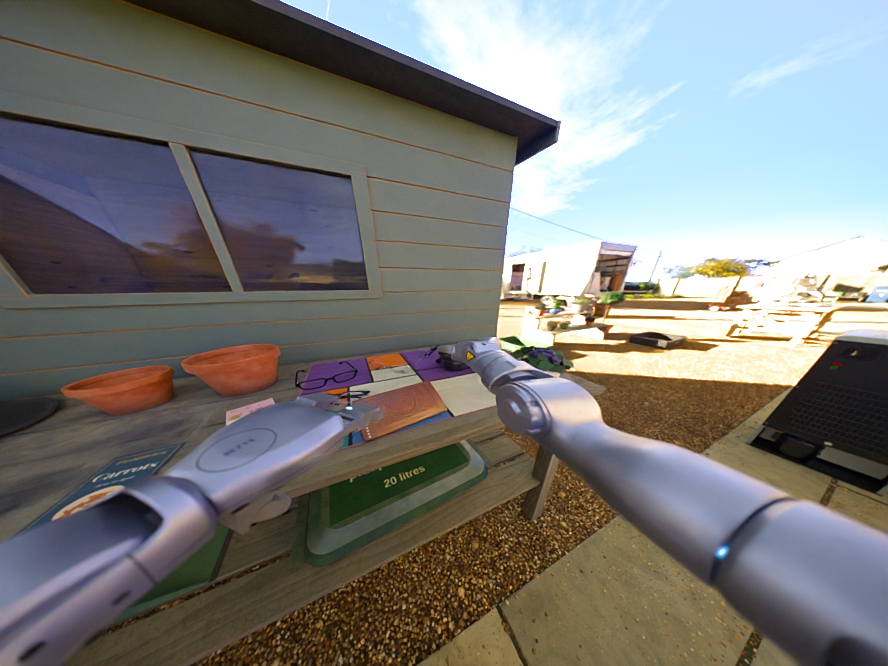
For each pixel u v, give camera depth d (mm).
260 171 976
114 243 1148
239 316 572
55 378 481
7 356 443
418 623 513
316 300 631
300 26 384
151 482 102
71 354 478
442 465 632
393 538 507
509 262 10048
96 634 73
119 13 353
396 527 504
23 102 345
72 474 272
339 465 281
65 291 906
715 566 76
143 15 362
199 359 469
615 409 1390
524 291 9402
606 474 113
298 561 440
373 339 749
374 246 630
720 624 504
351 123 516
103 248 1088
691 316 5378
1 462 292
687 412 1348
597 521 731
